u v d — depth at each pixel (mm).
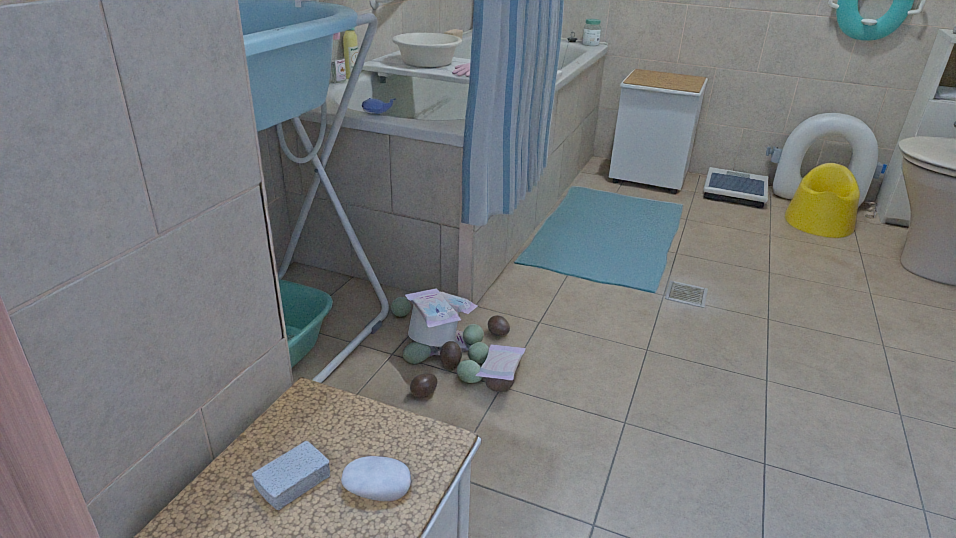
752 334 1929
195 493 791
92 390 673
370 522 764
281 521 761
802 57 2719
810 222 2556
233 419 908
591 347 1840
